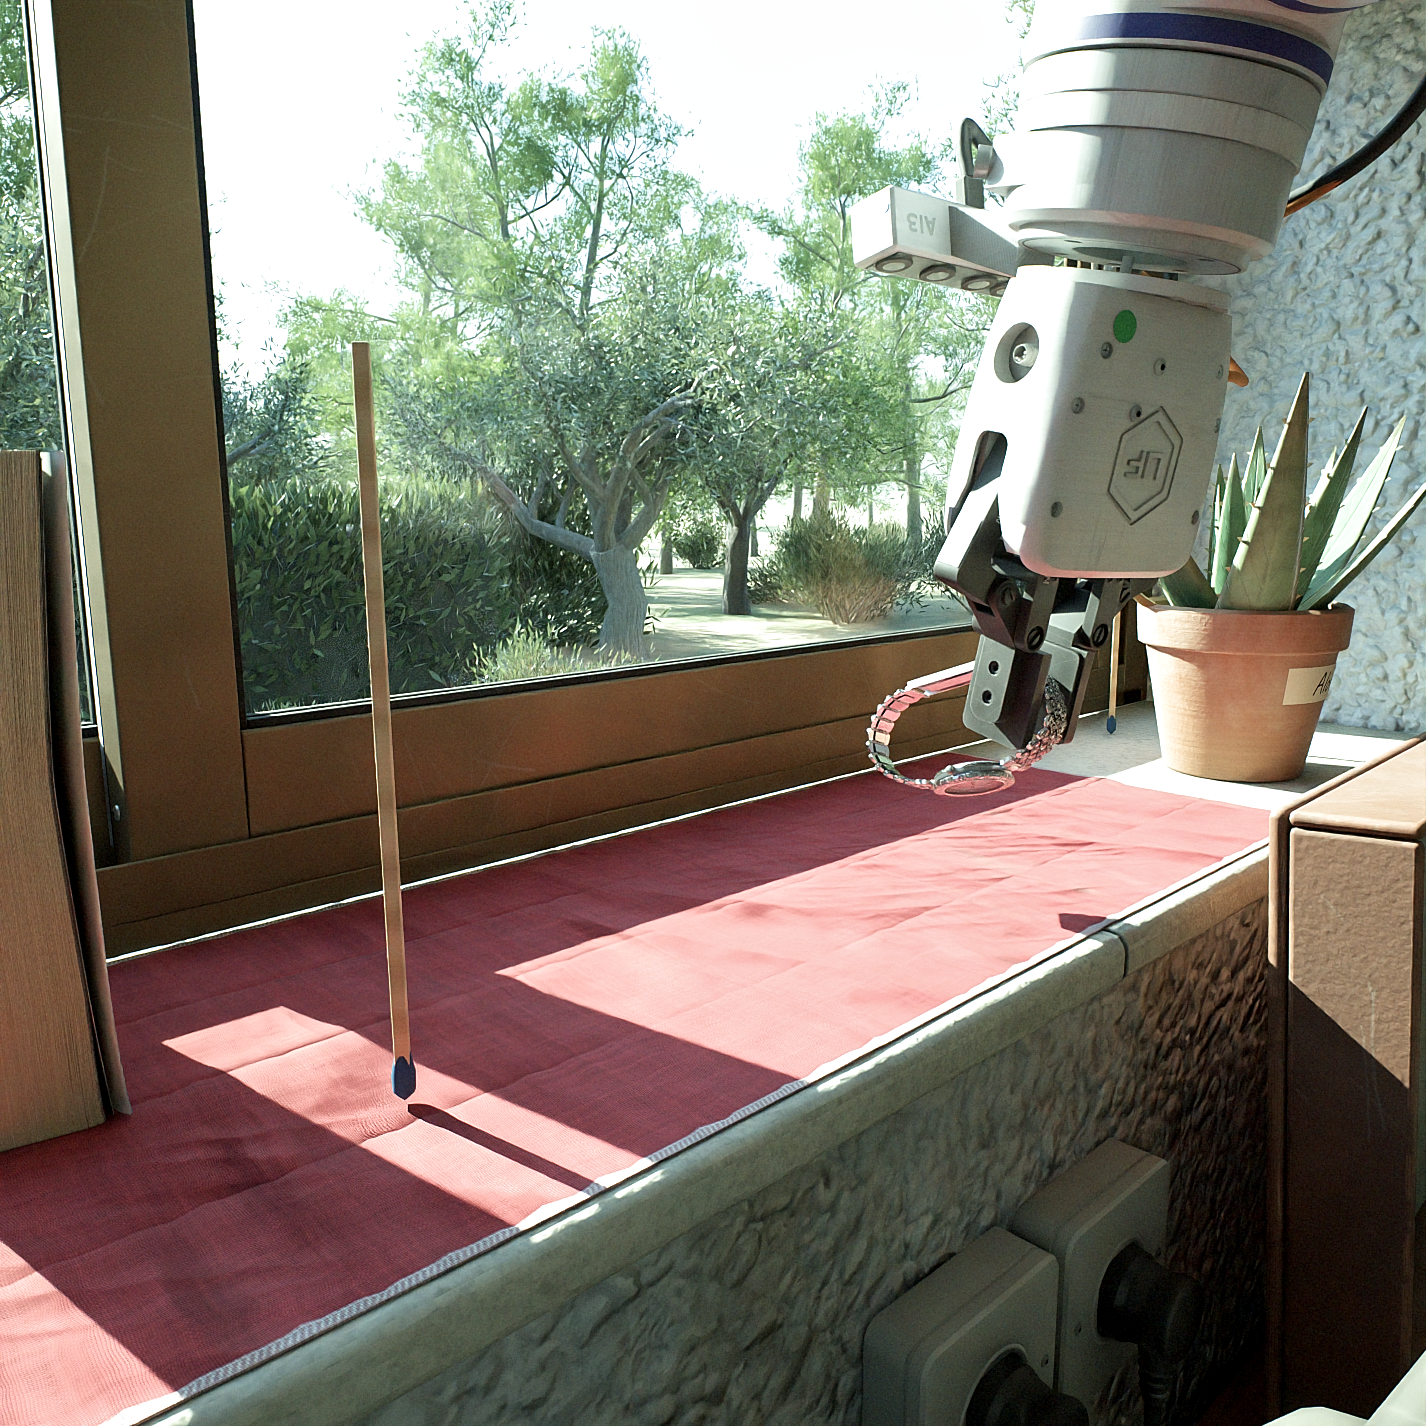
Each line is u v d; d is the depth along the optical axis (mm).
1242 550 613
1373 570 826
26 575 278
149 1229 261
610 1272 272
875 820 599
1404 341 792
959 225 453
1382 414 809
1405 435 800
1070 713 453
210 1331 229
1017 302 393
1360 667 840
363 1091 324
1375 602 827
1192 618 659
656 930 441
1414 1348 524
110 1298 238
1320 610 642
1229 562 667
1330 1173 460
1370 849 434
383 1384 232
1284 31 342
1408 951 429
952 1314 398
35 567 278
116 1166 287
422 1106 316
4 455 272
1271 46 343
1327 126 812
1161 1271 459
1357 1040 446
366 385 283
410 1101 318
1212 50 343
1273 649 641
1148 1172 481
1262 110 350
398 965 309
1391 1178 443
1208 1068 580
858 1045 349
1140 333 383
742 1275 347
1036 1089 461
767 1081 328
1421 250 779
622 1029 362
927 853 540
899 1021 366
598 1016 371
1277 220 376
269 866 459
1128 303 377
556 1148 295
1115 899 476
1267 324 858
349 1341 229
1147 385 392
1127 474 402
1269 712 659
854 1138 380
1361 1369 460
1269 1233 482
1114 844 553
